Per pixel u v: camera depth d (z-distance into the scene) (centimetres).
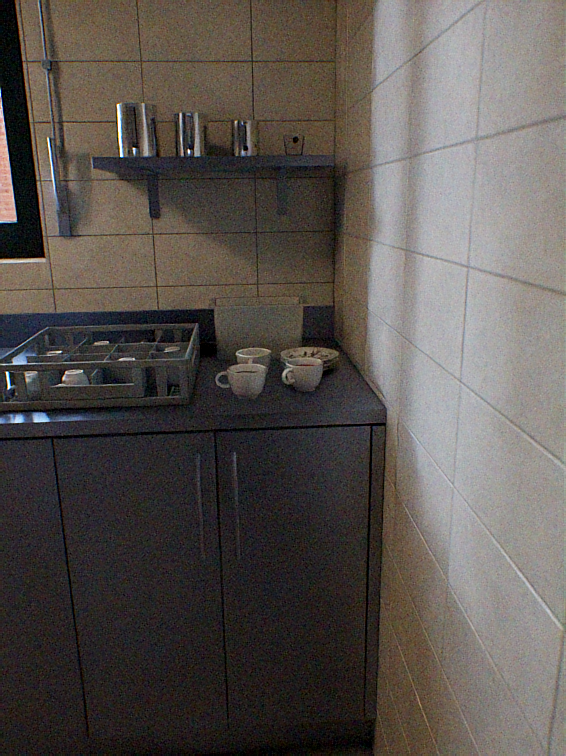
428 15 90.5
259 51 168.5
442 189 87.0
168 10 164.2
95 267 180.8
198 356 160.0
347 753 150.9
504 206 67.2
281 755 150.7
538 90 58.9
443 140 85.9
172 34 165.8
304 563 133.0
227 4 164.9
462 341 81.2
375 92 125.1
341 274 173.1
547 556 60.3
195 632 135.6
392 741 129.8
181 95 170.1
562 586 57.6
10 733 139.2
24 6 161.5
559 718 59.0
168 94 169.7
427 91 92.1
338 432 125.3
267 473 126.6
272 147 175.5
